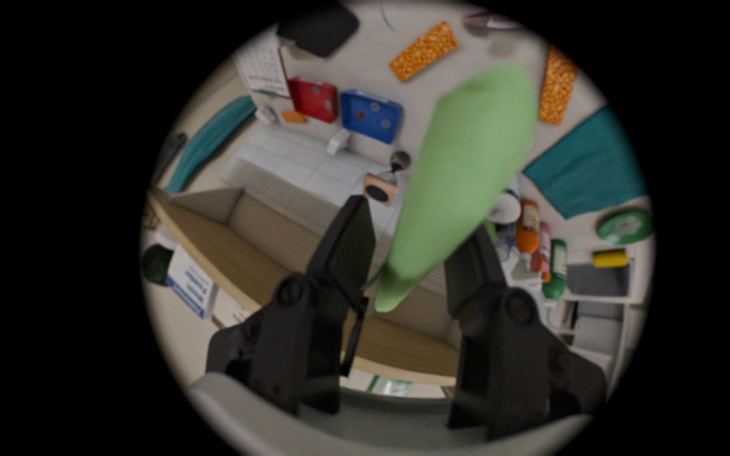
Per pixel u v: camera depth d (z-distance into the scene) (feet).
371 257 0.233
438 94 0.582
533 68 0.228
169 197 0.334
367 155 1.379
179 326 0.573
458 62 0.367
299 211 1.188
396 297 0.233
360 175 1.379
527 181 0.810
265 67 0.445
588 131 0.271
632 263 0.470
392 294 0.225
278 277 0.807
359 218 0.168
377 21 0.243
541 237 0.980
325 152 1.319
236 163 1.017
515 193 0.756
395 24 0.252
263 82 0.581
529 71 0.250
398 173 1.488
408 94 0.644
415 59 0.399
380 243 1.337
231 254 0.574
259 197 1.085
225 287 0.368
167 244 0.378
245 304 0.388
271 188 1.129
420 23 0.232
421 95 0.625
